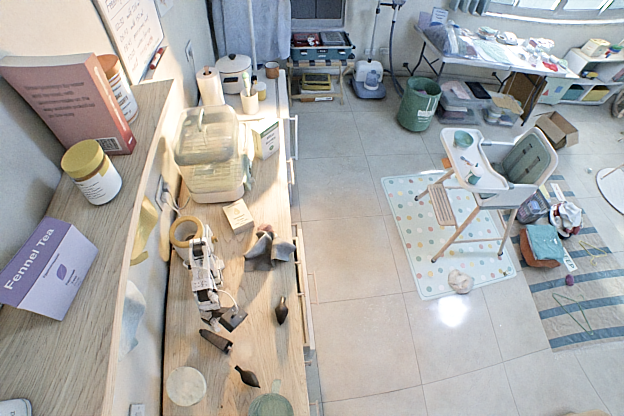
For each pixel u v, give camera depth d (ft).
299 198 7.546
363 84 9.882
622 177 8.566
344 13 8.377
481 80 11.194
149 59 2.997
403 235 7.055
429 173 8.171
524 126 9.837
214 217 3.898
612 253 6.893
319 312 6.014
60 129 1.516
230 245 3.687
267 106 5.180
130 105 1.850
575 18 9.170
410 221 7.277
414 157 8.493
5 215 1.230
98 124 1.522
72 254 1.194
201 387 2.476
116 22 2.216
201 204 4.003
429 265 6.640
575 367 5.265
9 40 1.300
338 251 6.788
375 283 6.392
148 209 2.481
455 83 9.065
